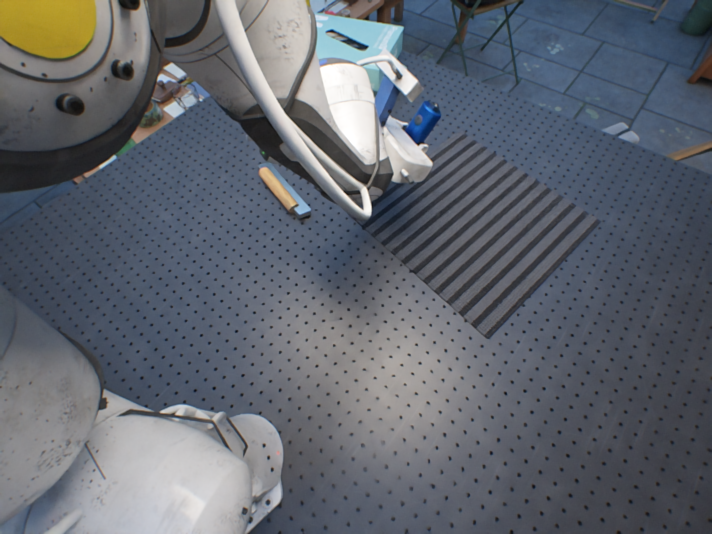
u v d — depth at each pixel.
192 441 0.268
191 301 0.716
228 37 0.125
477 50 2.623
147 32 0.096
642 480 0.538
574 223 0.767
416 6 2.963
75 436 0.181
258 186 0.860
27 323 0.161
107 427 0.260
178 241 0.789
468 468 0.555
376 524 0.525
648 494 0.529
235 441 0.431
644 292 0.687
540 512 0.533
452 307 0.686
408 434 0.582
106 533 0.216
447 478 0.549
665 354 0.628
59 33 0.072
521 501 0.531
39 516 0.224
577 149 0.877
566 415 0.586
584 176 0.834
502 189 0.821
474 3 2.053
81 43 0.077
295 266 0.746
